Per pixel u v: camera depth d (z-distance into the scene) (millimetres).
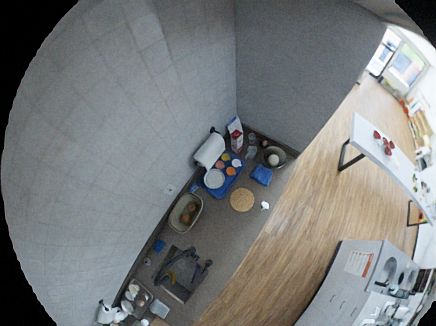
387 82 3338
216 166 1055
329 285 1203
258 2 292
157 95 406
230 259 853
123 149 395
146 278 769
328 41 320
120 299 651
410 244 1342
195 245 888
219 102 792
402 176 1199
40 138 101
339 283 1081
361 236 1618
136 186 539
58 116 136
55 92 97
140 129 423
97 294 400
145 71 305
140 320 593
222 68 610
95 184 332
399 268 663
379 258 779
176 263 1014
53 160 160
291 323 1190
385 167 1280
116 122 320
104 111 263
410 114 2833
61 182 200
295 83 599
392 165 1268
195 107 633
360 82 3218
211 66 538
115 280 578
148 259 825
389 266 788
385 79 3410
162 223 891
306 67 487
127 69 251
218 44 469
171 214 864
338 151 2203
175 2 185
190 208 947
